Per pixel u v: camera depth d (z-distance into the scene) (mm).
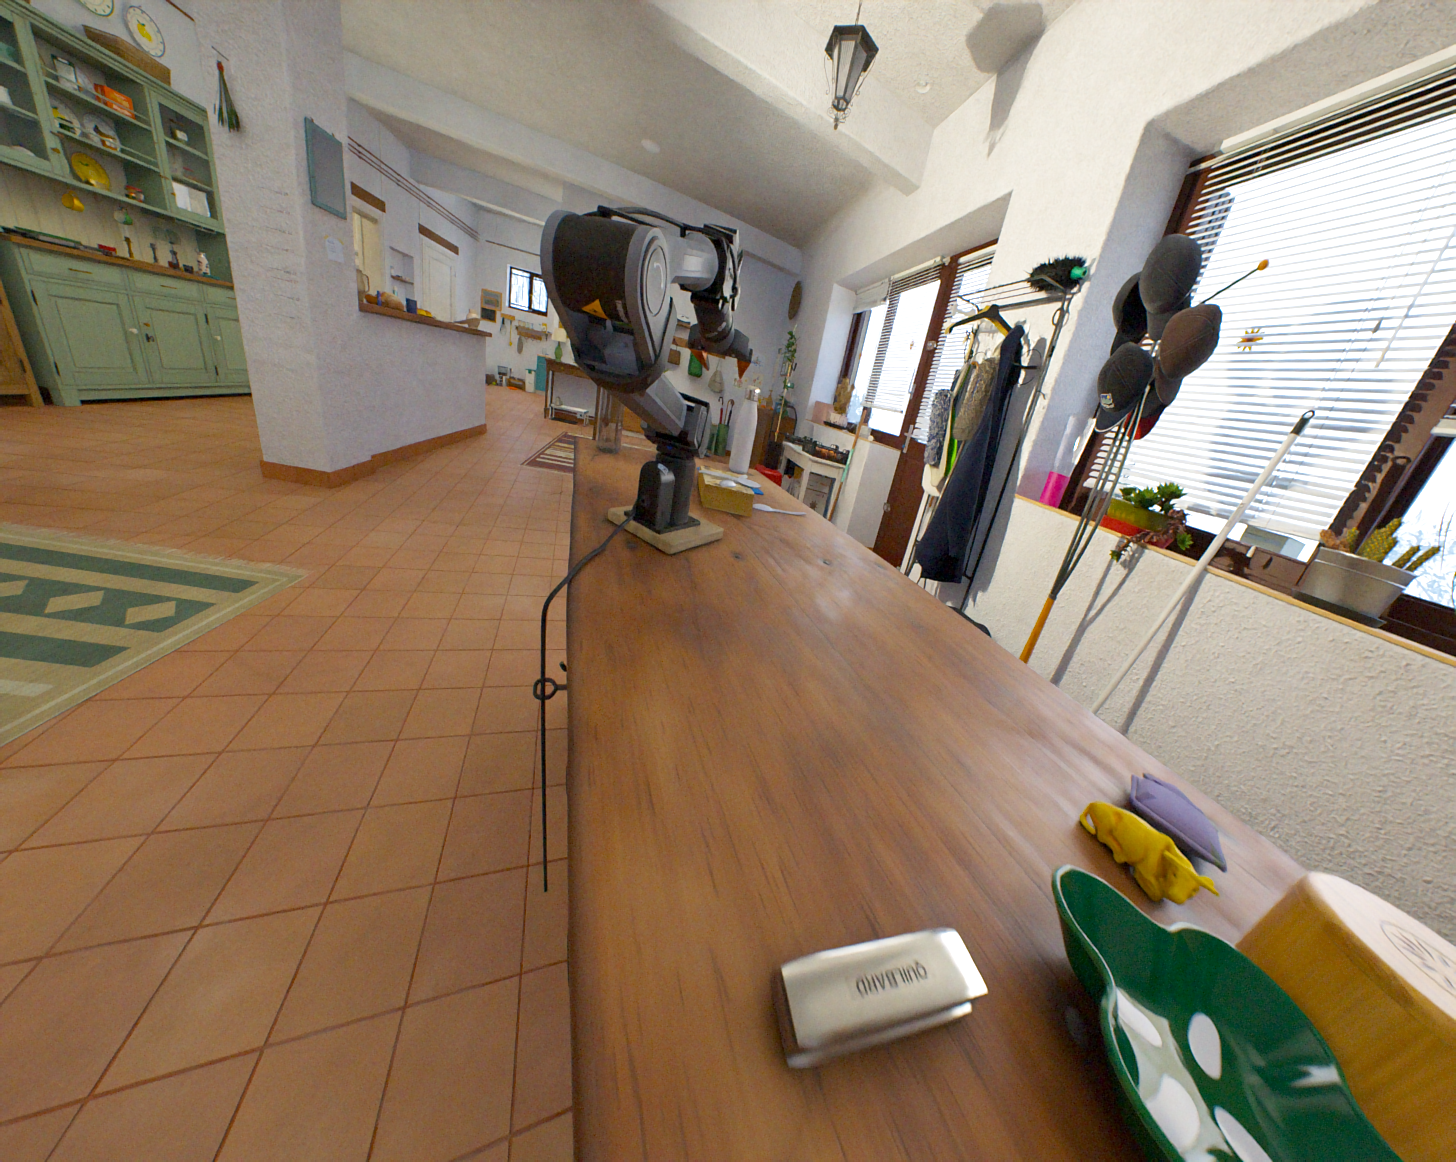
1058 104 1830
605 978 145
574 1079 122
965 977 155
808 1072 135
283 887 686
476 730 1126
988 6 1918
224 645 1097
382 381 2607
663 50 2768
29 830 625
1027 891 221
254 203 1700
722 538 647
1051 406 1815
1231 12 1177
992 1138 128
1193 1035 162
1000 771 314
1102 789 321
